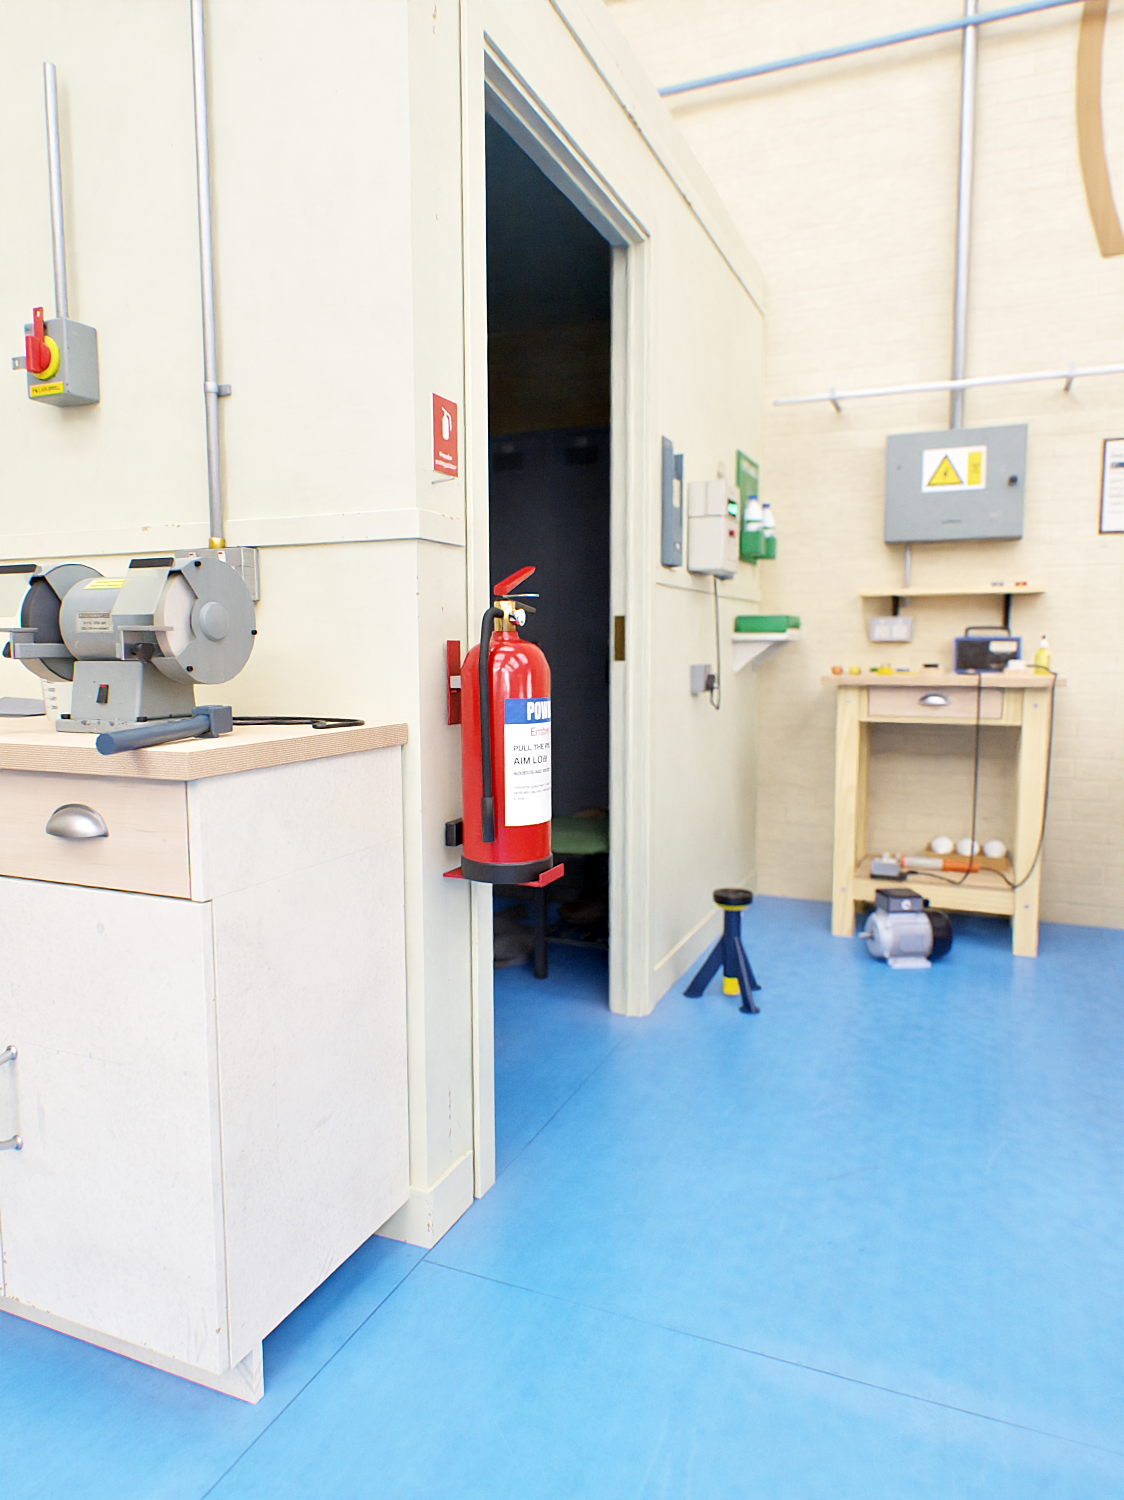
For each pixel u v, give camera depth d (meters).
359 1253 1.632
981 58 3.403
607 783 3.706
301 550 1.626
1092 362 3.358
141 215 1.692
